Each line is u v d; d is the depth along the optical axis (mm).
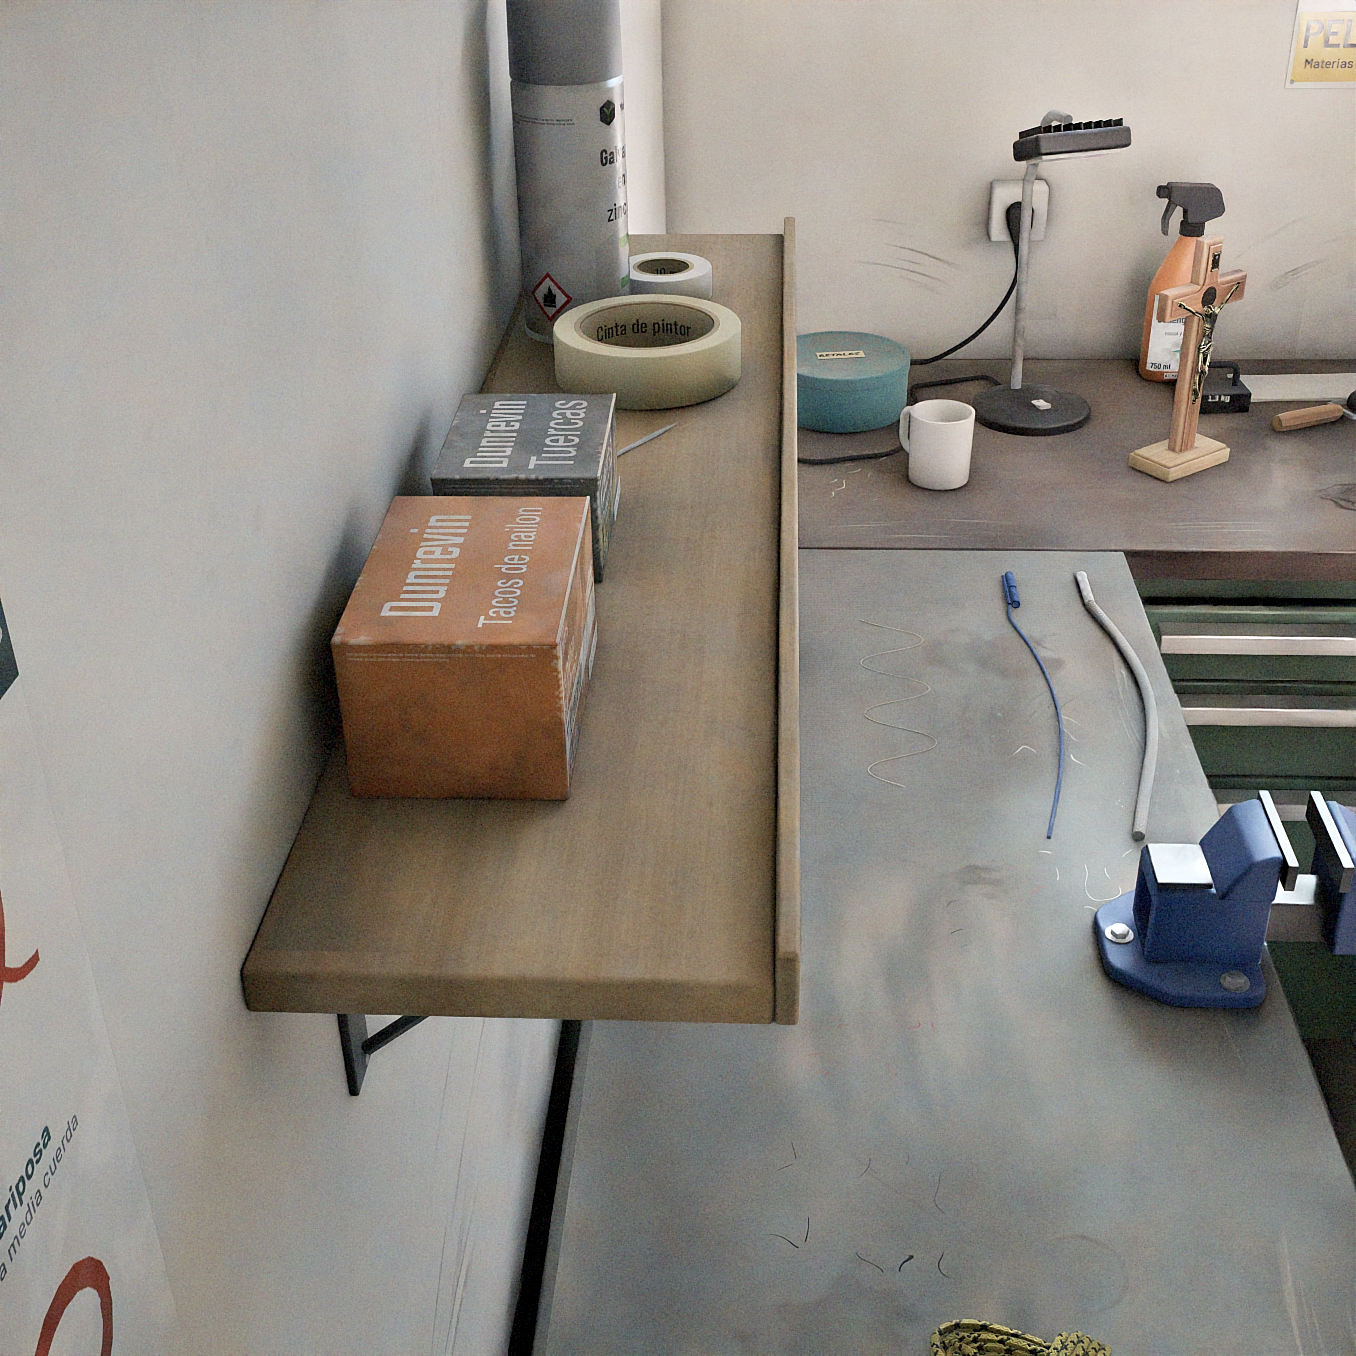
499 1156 1087
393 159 757
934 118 2423
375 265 726
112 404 442
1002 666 1805
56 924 407
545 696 608
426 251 829
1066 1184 1201
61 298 410
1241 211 2463
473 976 549
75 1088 419
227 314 533
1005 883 1491
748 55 2394
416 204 806
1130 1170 1210
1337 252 2485
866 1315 1110
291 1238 618
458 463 763
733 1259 1151
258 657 569
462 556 654
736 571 783
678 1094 1283
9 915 382
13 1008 385
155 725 476
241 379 548
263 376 571
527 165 995
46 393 403
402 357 780
